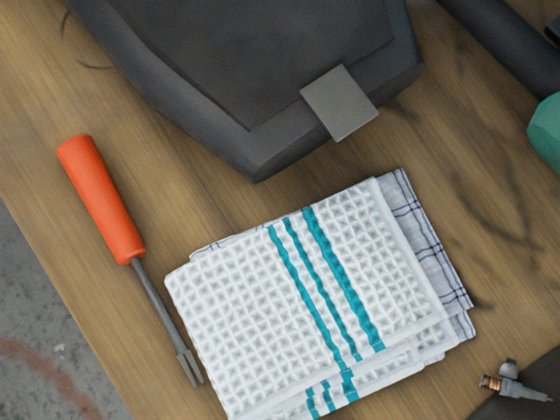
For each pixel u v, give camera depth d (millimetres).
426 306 1065
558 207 1097
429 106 1118
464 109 1118
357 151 1108
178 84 1054
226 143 1060
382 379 1053
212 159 1105
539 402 1054
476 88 1123
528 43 1091
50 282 1964
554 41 1114
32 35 1132
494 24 1098
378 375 1053
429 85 1123
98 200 1071
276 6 1059
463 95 1121
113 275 1080
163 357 1063
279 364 1048
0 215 1990
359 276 1066
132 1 1051
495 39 1099
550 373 1060
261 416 1042
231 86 1051
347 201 1078
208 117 1057
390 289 1064
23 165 1103
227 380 1048
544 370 1060
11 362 1934
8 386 1925
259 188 1099
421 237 1086
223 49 1051
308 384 1045
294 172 1103
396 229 1081
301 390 1044
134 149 1107
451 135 1112
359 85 1067
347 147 1109
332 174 1103
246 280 1065
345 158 1106
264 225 1087
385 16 1074
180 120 1071
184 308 1063
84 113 1115
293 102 1059
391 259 1073
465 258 1085
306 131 1059
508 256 1086
